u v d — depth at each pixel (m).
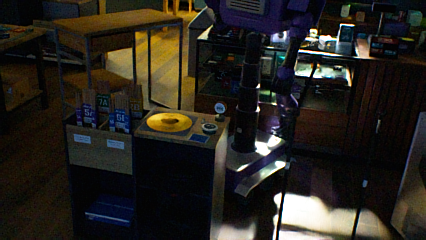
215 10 3.303
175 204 3.007
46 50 5.693
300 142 3.858
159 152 2.866
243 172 3.180
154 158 2.841
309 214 3.189
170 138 2.381
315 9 2.767
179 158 2.850
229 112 3.894
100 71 4.250
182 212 2.949
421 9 5.050
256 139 3.582
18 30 4.126
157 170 2.723
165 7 7.541
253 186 3.167
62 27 3.709
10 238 2.788
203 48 5.511
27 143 3.891
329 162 3.887
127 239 2.808
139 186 2.591
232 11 3.020
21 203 3.116
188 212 2.953
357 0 5.144
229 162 3.228
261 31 2.924
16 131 4.081
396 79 3.453
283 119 3.282
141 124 2.510
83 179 2.829
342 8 5.093
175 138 2.380
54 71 5.586
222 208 2.931
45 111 4.505
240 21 3.003
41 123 4.257
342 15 5.122
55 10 5.884
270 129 3.872
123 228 2.780
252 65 3.110
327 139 3.791
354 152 3.778
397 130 3.616
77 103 2.515
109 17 4.042
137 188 2.613
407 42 3.600
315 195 3.412
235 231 2.972
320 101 3.884
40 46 4.295
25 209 3.058
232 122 3.927
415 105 3.501
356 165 3.866
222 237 2.910
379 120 2.262
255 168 3.305
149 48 4.652
